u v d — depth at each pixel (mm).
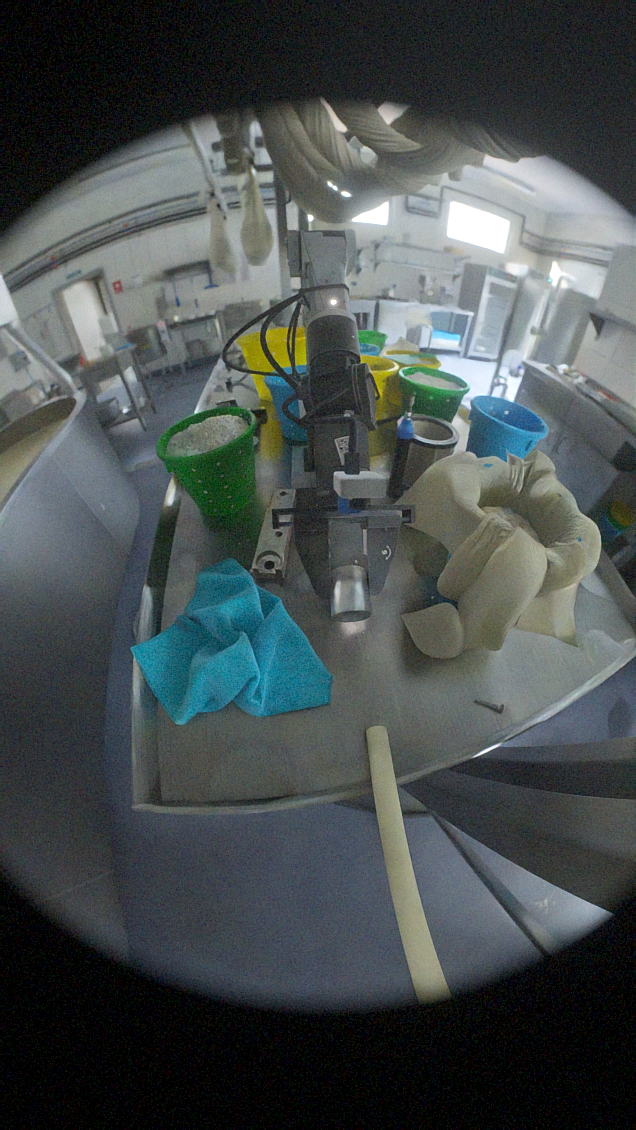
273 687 328
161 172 1224
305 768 275
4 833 221
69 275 1896
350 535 485
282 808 227
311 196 494
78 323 2715
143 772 244
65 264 1725
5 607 512
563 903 384
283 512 266
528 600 235
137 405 2282
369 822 764
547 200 1473
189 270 2599
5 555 537
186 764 269
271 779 266
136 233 1853
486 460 360
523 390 1478
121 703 1002
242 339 739
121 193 1264
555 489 328
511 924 392
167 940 375
